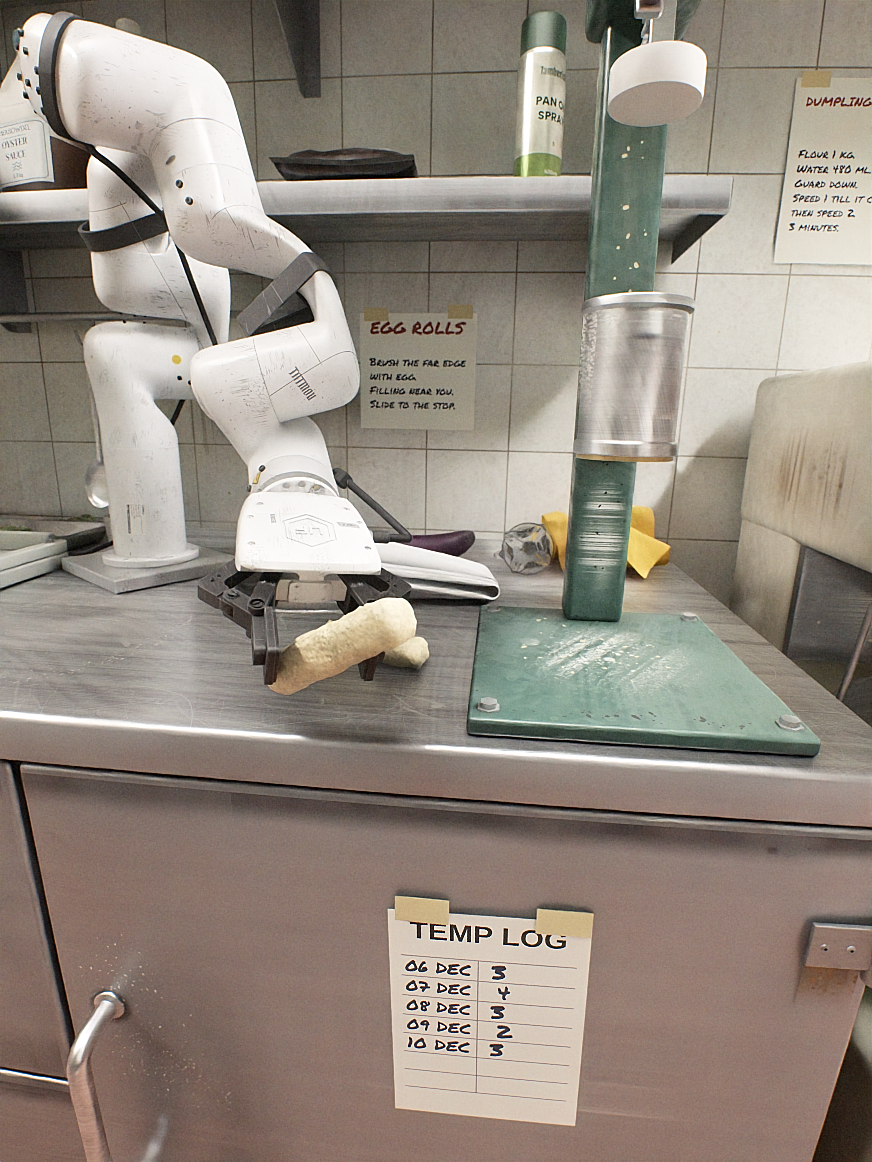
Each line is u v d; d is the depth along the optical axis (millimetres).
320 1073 494
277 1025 485
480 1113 484
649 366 450
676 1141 475
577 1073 463
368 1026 475
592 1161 490
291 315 566
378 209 774
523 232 956
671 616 646
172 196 490
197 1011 490
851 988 422
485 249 1016
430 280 1037
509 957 440
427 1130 500
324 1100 502
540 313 1033
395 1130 503
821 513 764
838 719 451
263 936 462
